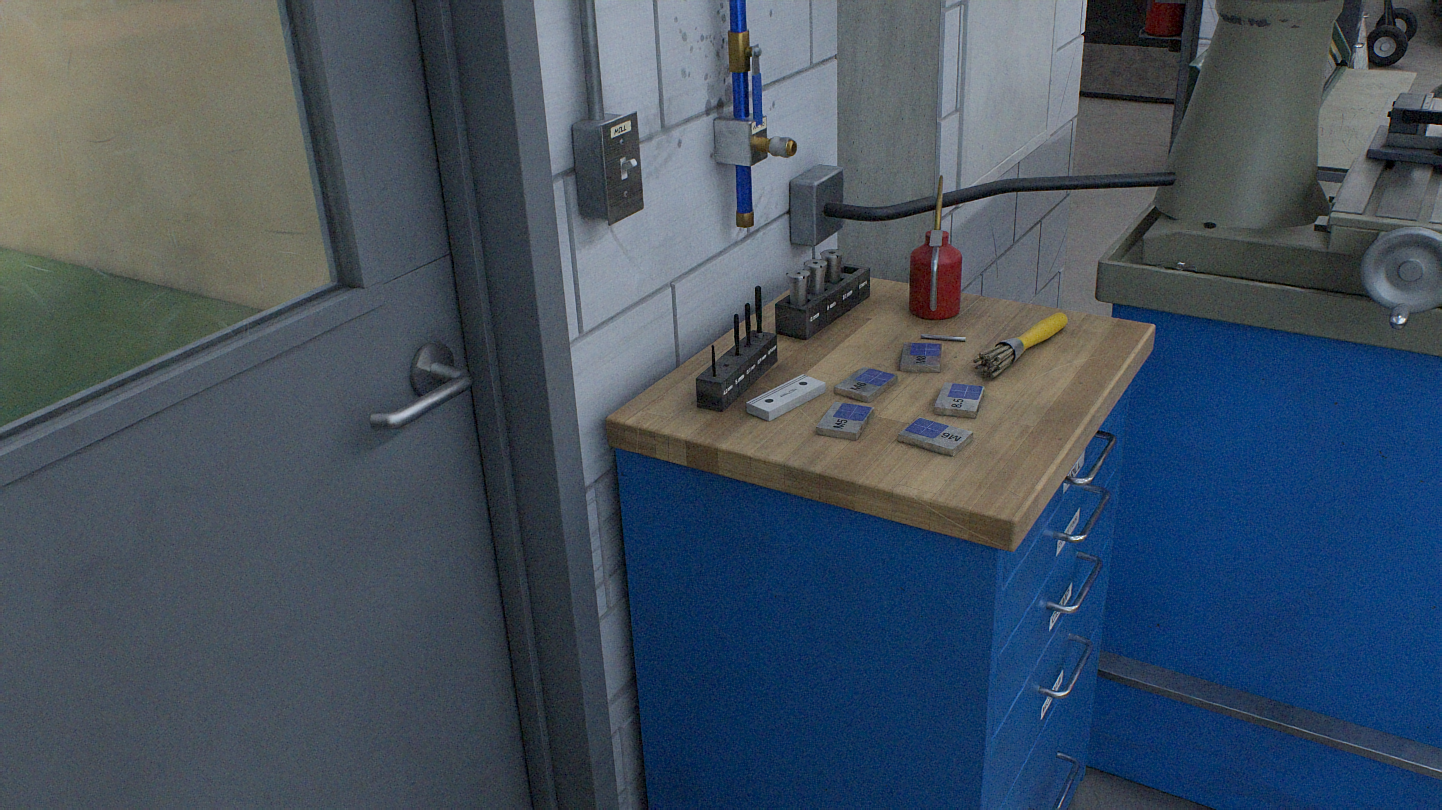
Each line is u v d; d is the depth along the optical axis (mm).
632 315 1576
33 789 1096
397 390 1390
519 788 1760
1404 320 1462
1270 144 1850
